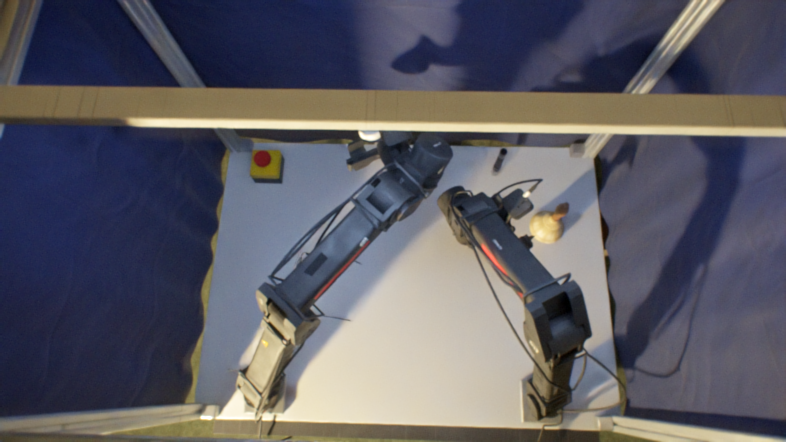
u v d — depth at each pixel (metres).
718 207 0.773
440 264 1.185
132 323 0.859
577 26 0.861
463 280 1.172
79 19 0.709
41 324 0.651
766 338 0.656
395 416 1.080
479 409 1.082
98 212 0.763
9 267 0.586
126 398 0.857
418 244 1.201
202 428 1.802
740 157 0.718
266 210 1.236
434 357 1.118
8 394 0.597
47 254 0.653
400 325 1.142
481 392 1.093
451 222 0.978
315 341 1.134
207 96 0.487
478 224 0.856
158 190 0.943
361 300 1.161
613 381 1.095
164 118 0.480
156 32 0.850
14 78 0.544
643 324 0.990
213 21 0.874
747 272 0.700
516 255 0.795
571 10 0.828
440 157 0.775
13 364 0.602
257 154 1.198
